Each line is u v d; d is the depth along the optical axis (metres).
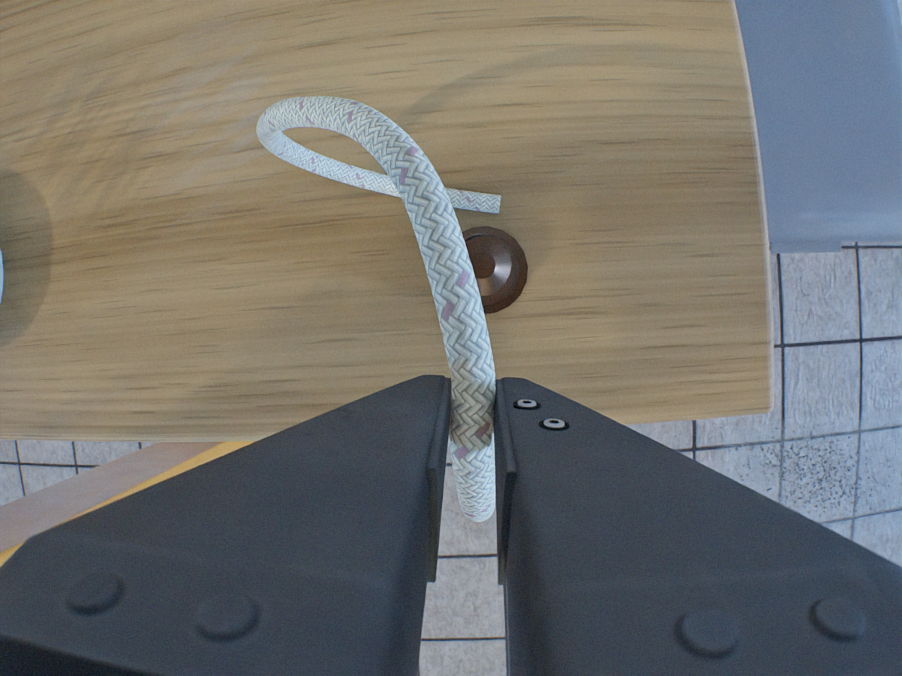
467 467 0.099
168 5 0.240
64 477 1.232
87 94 0.245
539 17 0.228
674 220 0.229
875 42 0.488
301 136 0.239
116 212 0.247
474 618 1.174
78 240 0.249
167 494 0.053
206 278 0.245
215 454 0.699
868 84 0.493
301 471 0.061
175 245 0.246
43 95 0.247
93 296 0.250
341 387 0.244
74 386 0.254
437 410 0.086
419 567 0.055
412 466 0.065
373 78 0.235
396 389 0.094
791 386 1.096
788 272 1.084
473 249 0.210
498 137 0.233
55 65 0.246
